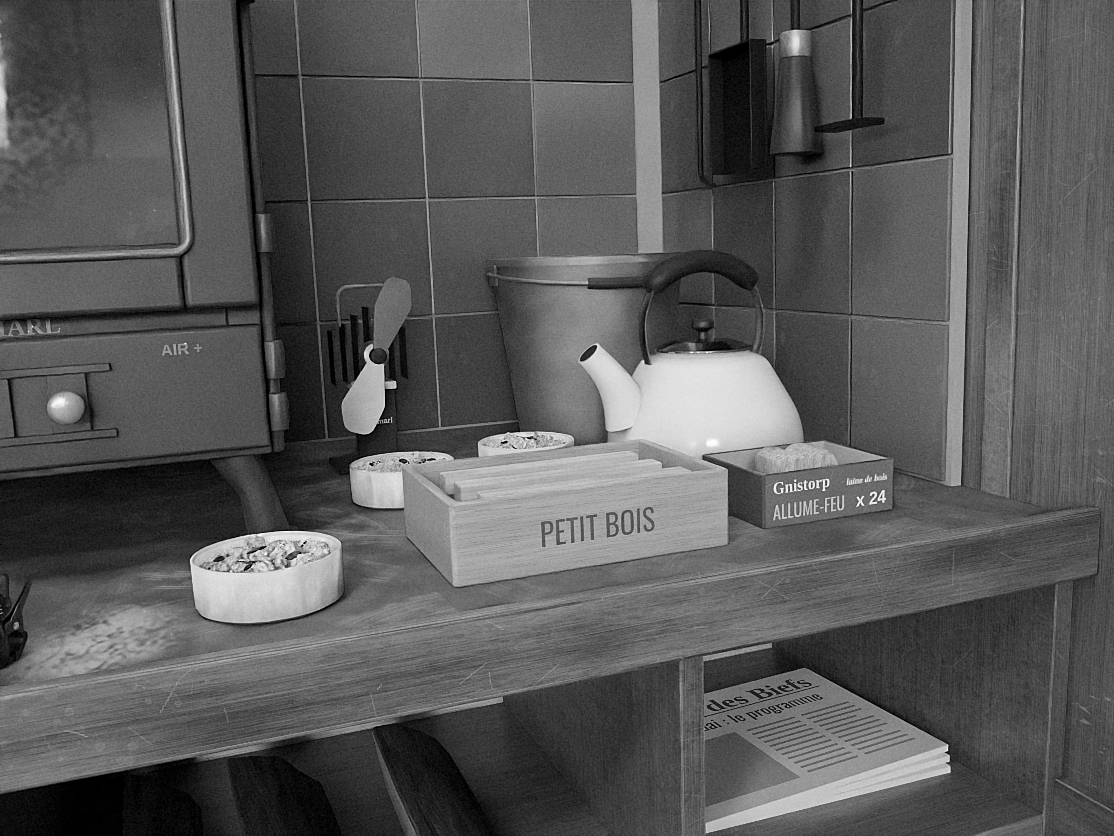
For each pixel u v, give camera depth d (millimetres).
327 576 676
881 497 865
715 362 962
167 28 705
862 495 858
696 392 949
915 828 853
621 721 816
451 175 1307
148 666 561
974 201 905
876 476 860
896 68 950
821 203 1077
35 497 1044
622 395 971
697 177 1315
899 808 884
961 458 944
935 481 962
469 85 1300
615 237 1402
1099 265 790
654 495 757
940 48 895
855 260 1034
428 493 755
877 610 736
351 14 1235
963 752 952
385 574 748
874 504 863
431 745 932
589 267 1114
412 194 1293
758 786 897
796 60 1022
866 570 727
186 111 720
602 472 814
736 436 936
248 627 650
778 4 1114
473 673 627
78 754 549
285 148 1229
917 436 973
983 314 908
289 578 654
